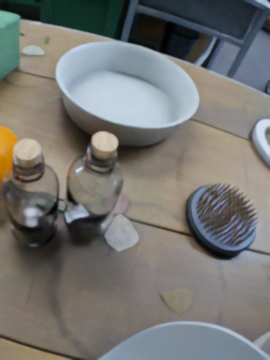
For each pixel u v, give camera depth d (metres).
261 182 0.333
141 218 0.264
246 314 0.231
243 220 0.262
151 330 0.152
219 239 0.258
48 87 0.337
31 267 0.213
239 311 0.232
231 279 0.249
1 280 0.201
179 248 0.255
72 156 0.285
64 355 0.193
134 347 0.165
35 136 0.288
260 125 0.383
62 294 0.208
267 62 2.885
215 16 1.308
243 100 0.435
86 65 0.355
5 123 0.289
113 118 0.325
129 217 0.262
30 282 0.206
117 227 0.251
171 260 0.247
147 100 0.360
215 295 0.236
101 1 1.323
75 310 0.203
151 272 0.236
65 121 0.310
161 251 0.249
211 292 0.237
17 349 0.175
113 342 0.195
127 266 0.234
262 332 0.224
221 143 0.354
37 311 0.195
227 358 0.129
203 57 1.837
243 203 0.282
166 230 0.268
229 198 0.276
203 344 0.135
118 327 0.203
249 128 0.392
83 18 1.417
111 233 0.246
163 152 0.319
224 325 0.221
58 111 0.317
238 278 0.251
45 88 0.335
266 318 0.232
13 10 1.915
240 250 0.259
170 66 0.361
